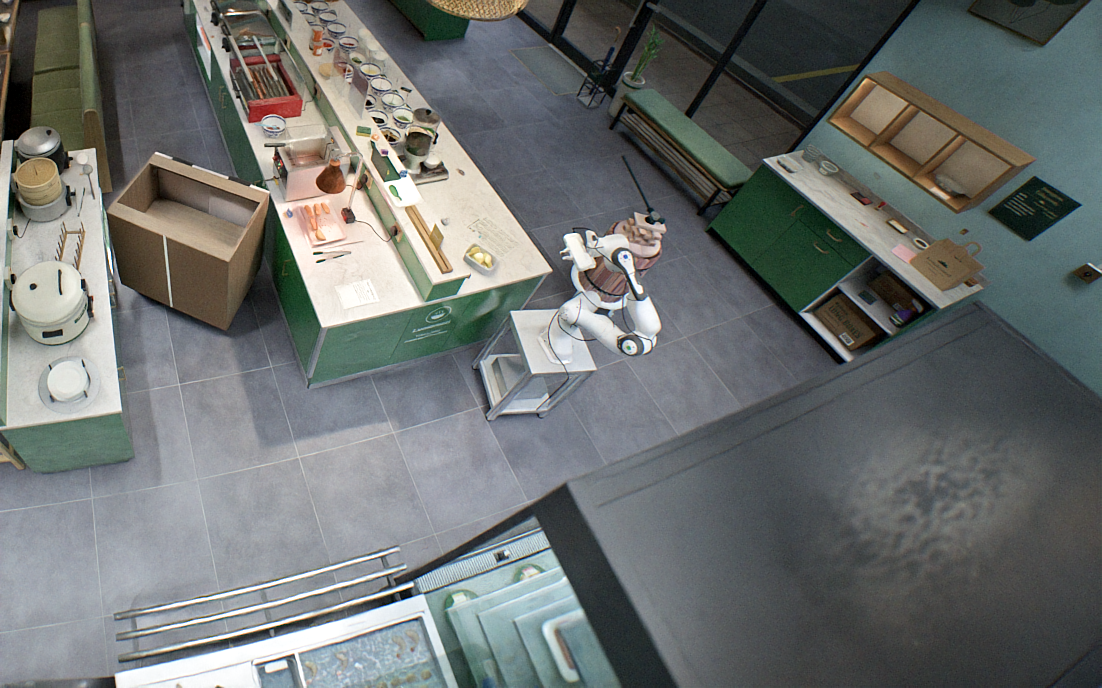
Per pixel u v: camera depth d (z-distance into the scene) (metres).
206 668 1.674
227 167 4.819
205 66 5.529
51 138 3.425
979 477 1.022
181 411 3.238
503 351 3.454
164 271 3.372
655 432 2.964
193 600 1.873
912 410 1.165
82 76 4.357
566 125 5.198
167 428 3.159
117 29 6.591
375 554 1.974
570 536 1.120
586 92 5.616
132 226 3.220
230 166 4.828
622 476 1.133
